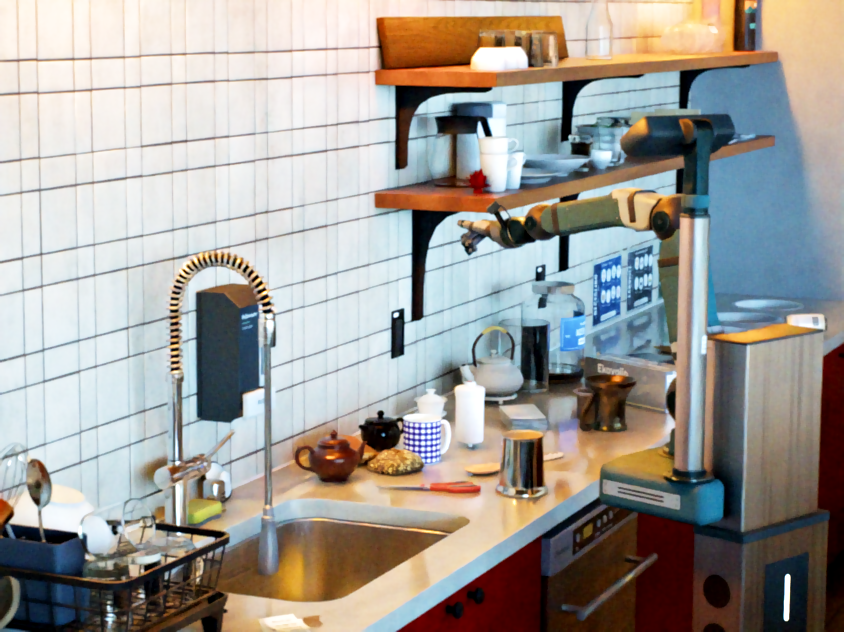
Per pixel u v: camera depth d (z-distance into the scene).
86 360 3.700
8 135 3.435
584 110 6.108
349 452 4.286
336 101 4.569
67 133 3.597
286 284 4.403
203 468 3.923
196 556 3.144
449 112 5.166
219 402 4.050
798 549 3.805
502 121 5.229
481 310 5.451
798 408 3.783
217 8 4.054
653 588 4.854
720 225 7.145
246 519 3.981
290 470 4.401
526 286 5.752
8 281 3.463
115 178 3.753
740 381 3.671
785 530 3.765
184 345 4.019
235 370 4.026
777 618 3.778
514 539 3.893
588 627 4.375
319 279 4.550
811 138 6.978
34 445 3.565
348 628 3.286
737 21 6.946
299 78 4.398
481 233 4.264
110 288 3.758
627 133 3.612
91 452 3.734
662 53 6.583
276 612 3.370
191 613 3.157
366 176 4.739
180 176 3.964
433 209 4.728
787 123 7.004
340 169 4.611
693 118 3.634
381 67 4.775
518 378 5.160
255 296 4.091
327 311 4.597
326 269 4.579
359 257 4.733
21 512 3.197
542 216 4.114
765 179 7.060
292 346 4.452
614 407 4.814
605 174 5.376
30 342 3.534
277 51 4.301
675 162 5.954
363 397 4.801
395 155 4.875
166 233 3.929
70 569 3.053
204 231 4.063
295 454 4.277
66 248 3.618
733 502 3.709
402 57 4.787
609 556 4.478
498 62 4.750
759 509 3.731
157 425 3.944
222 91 4.094
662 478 3.720
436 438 4.466
